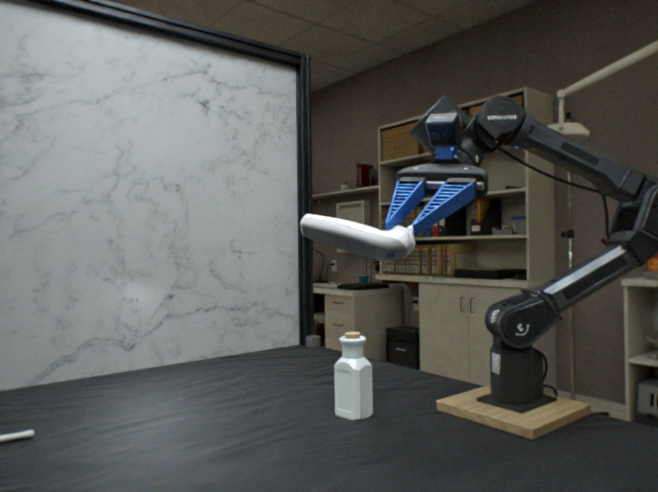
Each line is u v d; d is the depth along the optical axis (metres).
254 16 3.660
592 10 3.200
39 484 0.571
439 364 3.715
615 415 3.096
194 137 1.197
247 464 0.617
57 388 0.967
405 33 3.989
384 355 4.314
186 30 1.158
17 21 0.980
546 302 0.751
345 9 3.571
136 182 1.114
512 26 3.629
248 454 0.647
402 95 4.454
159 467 0.611
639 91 2.995
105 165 1.075
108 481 0.576
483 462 0.614
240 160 1.271
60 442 0.695
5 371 0.962
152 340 1.132
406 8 3.568
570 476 0.574
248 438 0.701
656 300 2.911
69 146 1.034
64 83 1.029
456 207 0.669
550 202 3.362
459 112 0.777
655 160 2.933
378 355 4.270
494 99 0.763
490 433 0.708
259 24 3.791
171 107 1.164
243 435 0.712
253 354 1.253
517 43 3.600
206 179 1.215
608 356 3.140
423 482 0.564
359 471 0.594
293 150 1.369
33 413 0.820
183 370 1.097
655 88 2.930
